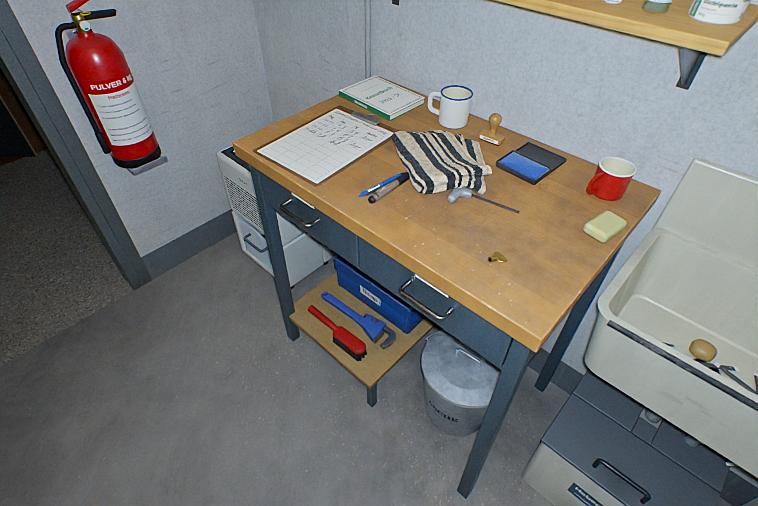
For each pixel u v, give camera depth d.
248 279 1.999
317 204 1.024
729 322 1.045
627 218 0.963
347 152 1.129
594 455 1.196
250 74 1.859
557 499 1.331
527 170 1.063
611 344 0.915
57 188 2.453
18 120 2.552
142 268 1.924
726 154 0.920
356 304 1.702
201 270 2.035
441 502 1.369
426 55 1.297
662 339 1.066
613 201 1.005
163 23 1.524
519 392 1.627
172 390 1.620
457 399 1.296
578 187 1.040
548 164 1.101
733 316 1.034
